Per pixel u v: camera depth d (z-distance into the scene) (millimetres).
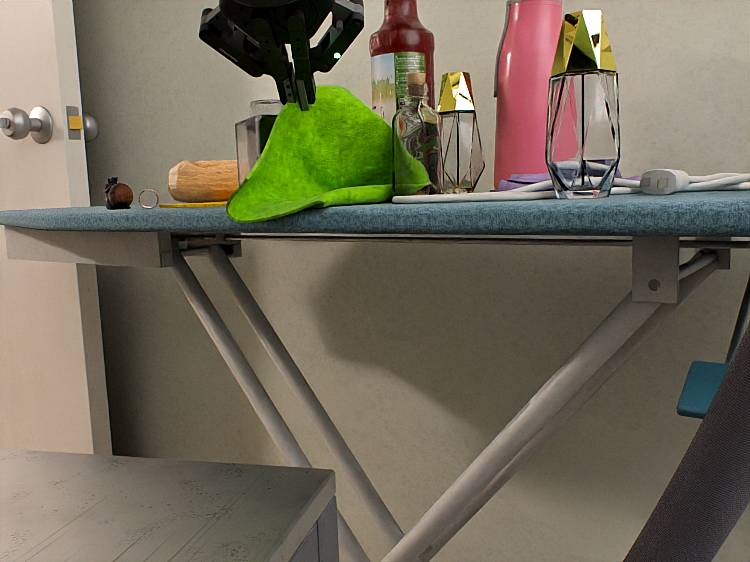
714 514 265
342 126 609
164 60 1255
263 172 594
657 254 482
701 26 753
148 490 415
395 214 496
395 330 1037
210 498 401
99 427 1282
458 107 736
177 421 1366
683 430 818
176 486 419
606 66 480
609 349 518
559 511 922
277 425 806
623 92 808
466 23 910
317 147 612
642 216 398
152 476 436
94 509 393
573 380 535
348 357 1096
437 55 940
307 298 1130
